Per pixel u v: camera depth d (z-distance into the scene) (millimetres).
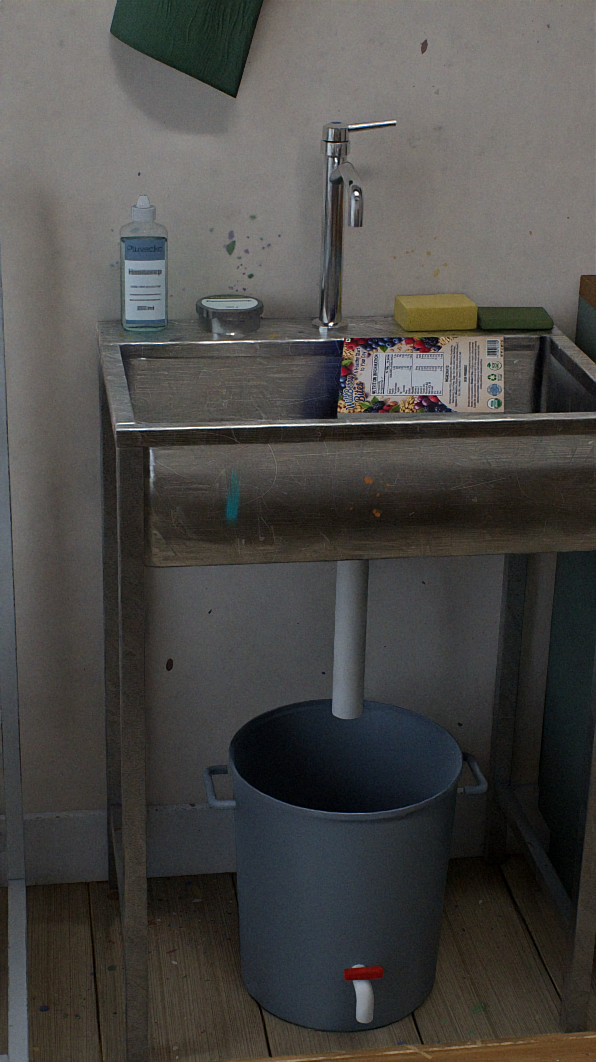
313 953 2256
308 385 2272
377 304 2366
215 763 2589
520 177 2331
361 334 2273
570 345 2249
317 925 2236
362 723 2441
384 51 2243
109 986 2384
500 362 2171
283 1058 1119
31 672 2490
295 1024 2318
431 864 2255
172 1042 2279
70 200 2253
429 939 2318
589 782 2168
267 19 2207
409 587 2531
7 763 2463
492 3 2242
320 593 2513
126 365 2219
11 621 2384
